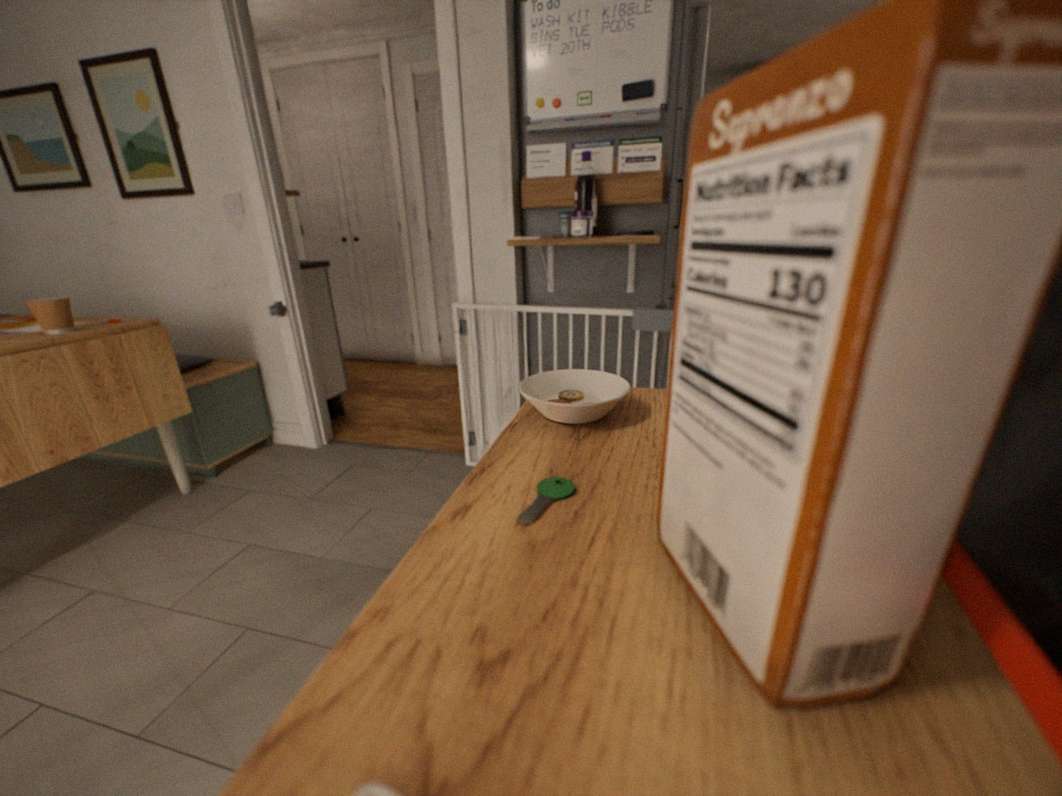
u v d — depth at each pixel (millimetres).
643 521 244
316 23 2960
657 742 139
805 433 120
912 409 110
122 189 2105
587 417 357
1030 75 87
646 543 227
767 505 137
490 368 1950
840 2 2881
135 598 1398
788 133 118
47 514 1846
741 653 159
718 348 157
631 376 1900
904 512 121
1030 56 86
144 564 1544
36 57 2007
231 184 1971
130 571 1513
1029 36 85
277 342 2203
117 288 2356
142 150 2017
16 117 2136
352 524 1726
